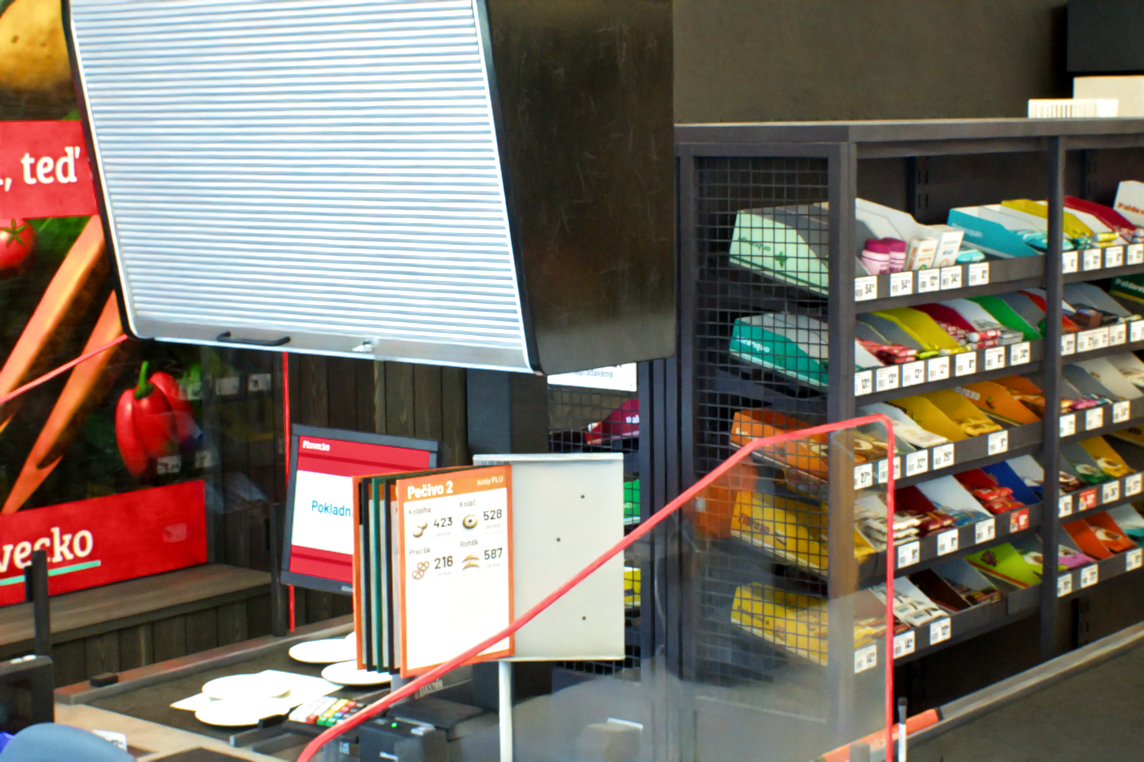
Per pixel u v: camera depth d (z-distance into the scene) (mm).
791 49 7737
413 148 3150
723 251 4018
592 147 3170
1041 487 4478
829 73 7935
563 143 3119
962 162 4676
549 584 3545
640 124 3253
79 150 6102
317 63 3218
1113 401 4688
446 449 3643
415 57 3093
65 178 6072
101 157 3608
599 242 3198
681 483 4007
